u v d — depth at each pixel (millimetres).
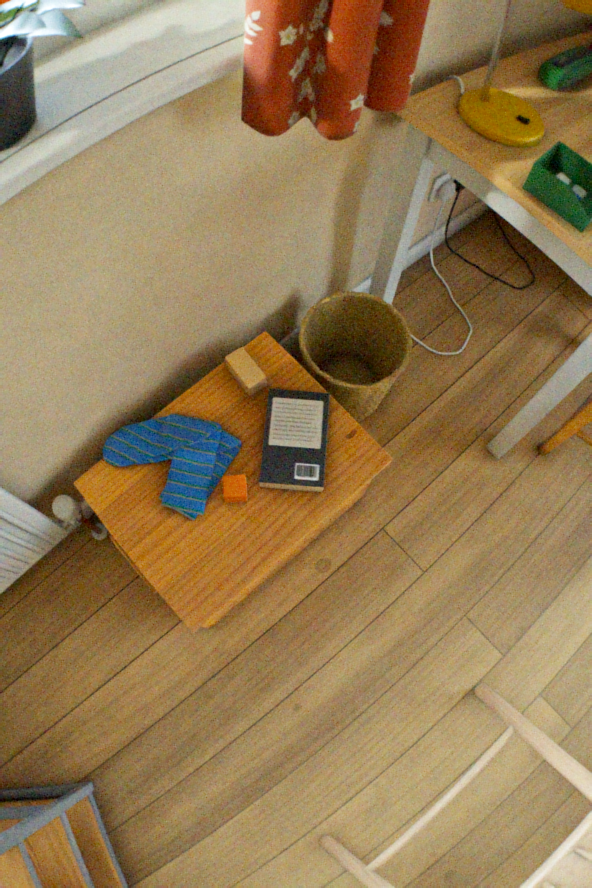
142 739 1170
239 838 1104
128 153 613
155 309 928
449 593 1307
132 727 1178
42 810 854
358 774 1166
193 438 1040
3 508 875
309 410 1076
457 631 1279
